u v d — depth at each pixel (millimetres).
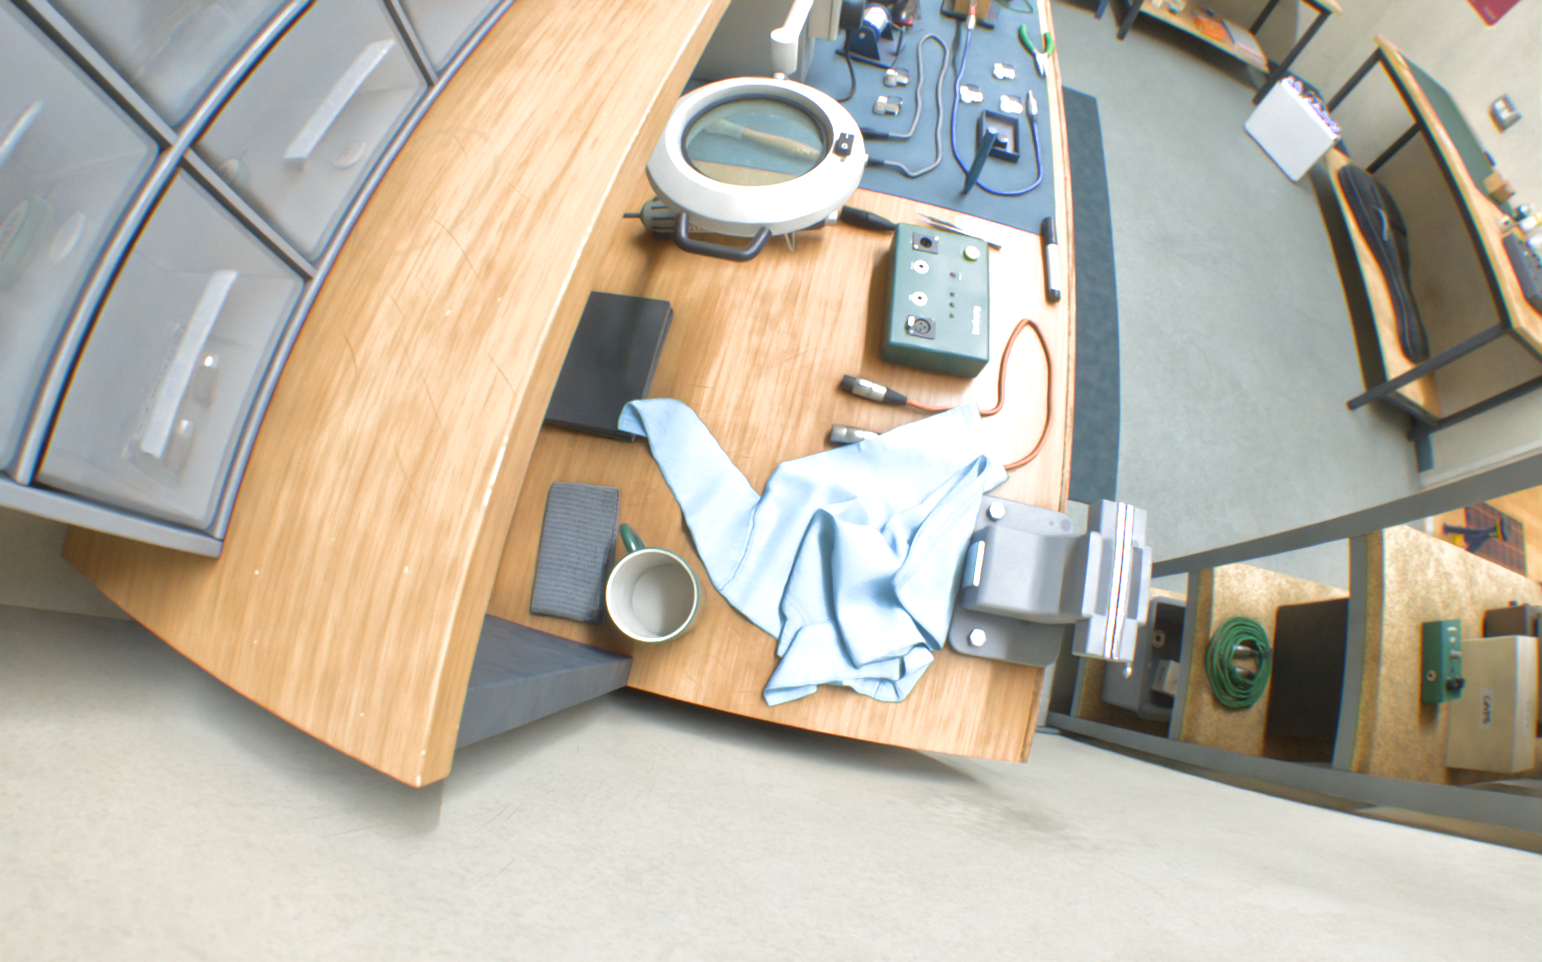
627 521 595
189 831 115
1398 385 1382
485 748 342
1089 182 1836
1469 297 1295
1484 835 266
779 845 311
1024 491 609
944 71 769
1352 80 1430
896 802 462
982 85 772
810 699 554
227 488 183
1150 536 1515
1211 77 2129
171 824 111
